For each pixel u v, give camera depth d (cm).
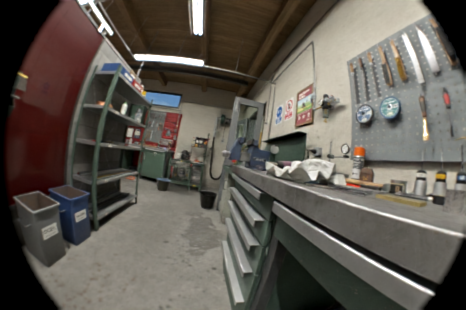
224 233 164.5
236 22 177.5
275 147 118.2
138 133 385.2
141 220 142.6
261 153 78.4
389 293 5.0
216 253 119.9
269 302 39.7
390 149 49.5
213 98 437.4
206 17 153.3
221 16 166.4
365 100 65.8
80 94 78.7
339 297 11.6
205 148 381.0
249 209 50.5
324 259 17.3
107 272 54.2
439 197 10.3
